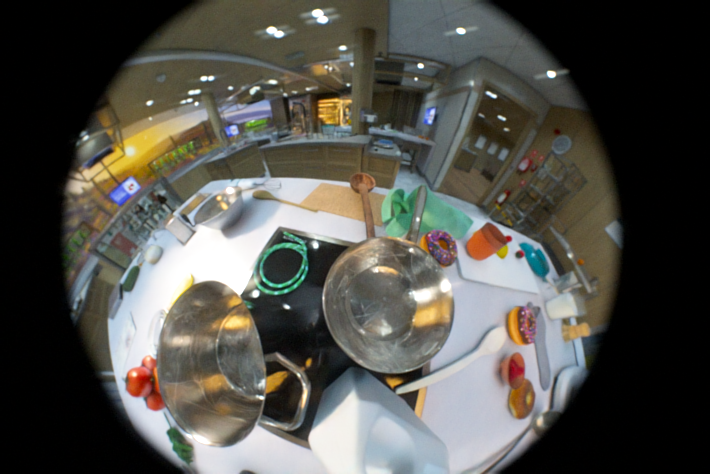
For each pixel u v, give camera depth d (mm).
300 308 203
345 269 212
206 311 130
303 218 352
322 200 400
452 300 137
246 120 3514
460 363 114
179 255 261
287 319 179
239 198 314
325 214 361
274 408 90
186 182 2184
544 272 177
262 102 3693
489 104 1124
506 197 1315
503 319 145
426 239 251
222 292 138
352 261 219
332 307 165
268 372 70
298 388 118
